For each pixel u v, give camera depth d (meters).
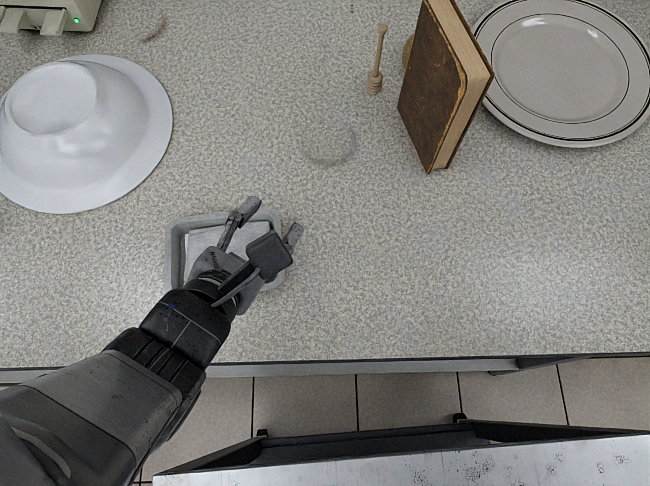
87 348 0.509
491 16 0.656
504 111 0.600
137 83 0.621
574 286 0.538
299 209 0.570
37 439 0.108
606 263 0.549
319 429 1.278
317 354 0.509
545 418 1.293
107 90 0.562
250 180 0.584
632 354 0.527
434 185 0.583
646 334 0.519
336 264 0.546
